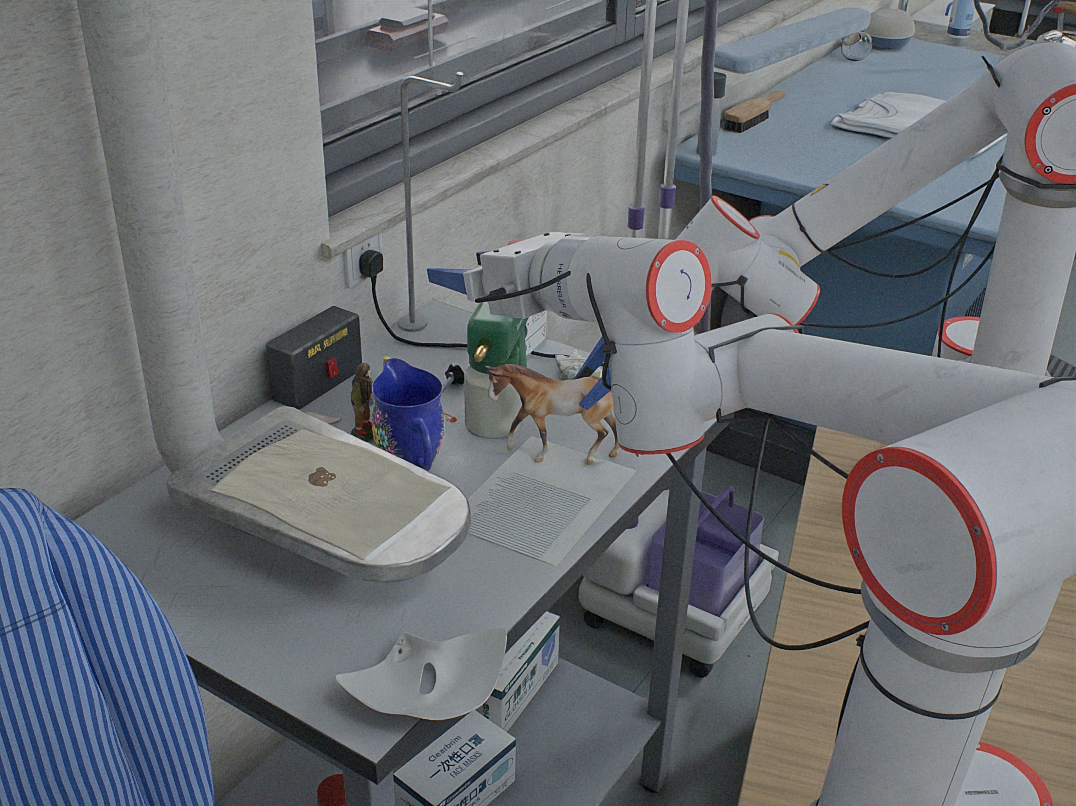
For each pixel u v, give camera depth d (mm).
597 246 1073
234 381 1769
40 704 786
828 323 2982
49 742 801
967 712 785
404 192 1896
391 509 1431
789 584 1560
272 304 1787
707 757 2354
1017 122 1371
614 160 2558
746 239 1507
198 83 1537
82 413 1545
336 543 1375
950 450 698
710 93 2287
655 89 2616
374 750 1250
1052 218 1401
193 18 1498
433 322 2031
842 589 958
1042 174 1360
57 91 1368
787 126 2839
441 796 1889
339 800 1752
